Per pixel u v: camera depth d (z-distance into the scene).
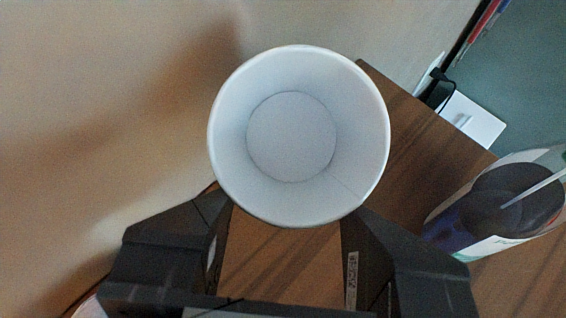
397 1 0.422
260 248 0.342
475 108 0.973
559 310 0.322
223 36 0.233
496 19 0.724
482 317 0.319
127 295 0.098
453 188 0.372
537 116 0.882
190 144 0.292
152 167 0.273
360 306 0.146
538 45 0.770
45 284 0.269
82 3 0.151
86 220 0.255
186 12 0.196
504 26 0.796
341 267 0.336
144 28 0.183
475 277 0.334
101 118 0.202
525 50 0.798
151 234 0.114
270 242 0.345
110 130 0.213
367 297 0.139
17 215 0.202
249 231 0.349
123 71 0.191
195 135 0.288
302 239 0.347
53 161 0.196
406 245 0.130
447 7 0.619
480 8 0.869
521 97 0.880
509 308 0.322
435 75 0.883
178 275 0.107
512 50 0.819
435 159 0.386
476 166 0.383
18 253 0.224
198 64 0.233
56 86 0.167
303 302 0.322
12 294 0.247
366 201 0.364
